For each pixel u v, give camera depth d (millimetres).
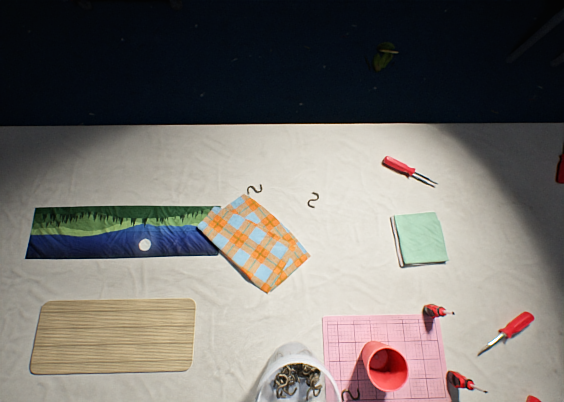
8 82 1847
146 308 759
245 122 1799
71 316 751
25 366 722
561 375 738
